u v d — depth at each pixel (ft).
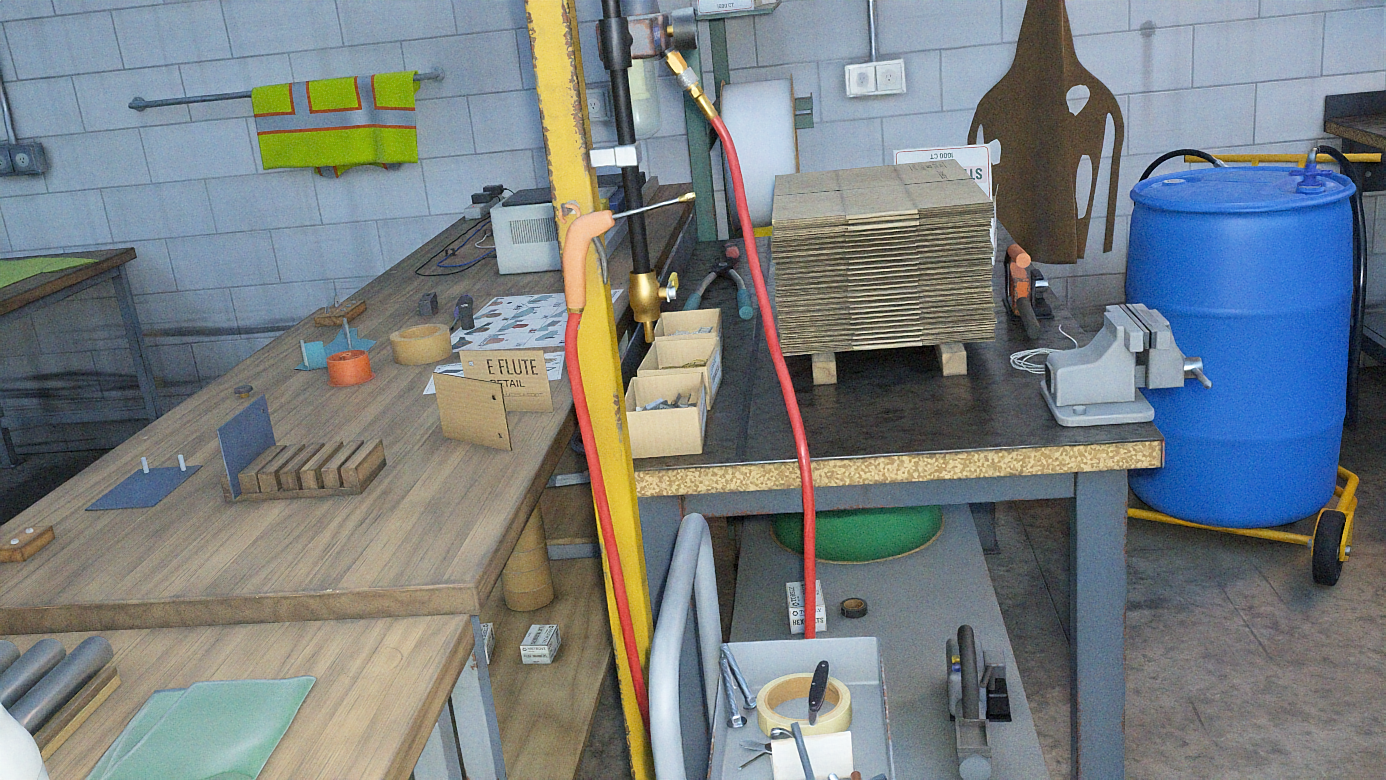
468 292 9.568
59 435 15.735
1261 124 13.205
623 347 8.923
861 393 6.170
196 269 14.833
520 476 5.559
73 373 15.432
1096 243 13.772
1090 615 5.700
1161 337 5.326
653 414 5.551
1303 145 13.237
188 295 14.952
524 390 6.389
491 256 10.176
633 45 4.827
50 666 4.230
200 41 13.935
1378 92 12.972
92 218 14.740
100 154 14.472
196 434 6.628
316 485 5.545
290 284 14.788
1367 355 13.908
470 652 4.458
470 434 6.035
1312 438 9.627
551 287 9.442
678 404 5.929
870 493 5.625
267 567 4.895
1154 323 5.428
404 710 3.906
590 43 13.557
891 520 9.000
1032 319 6.719
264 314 14.944
